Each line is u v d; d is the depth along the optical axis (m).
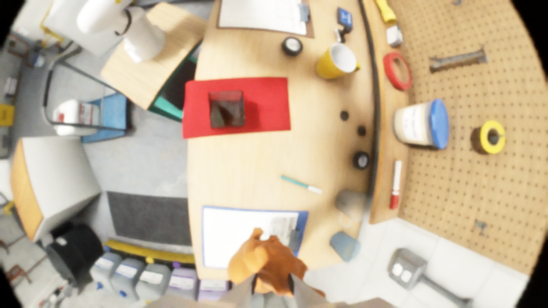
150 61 0.497
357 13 0.479
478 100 0.140
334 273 0.666
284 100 0.442
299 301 0.077
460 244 0.162
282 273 0.153
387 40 0.327
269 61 0.426
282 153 0.459
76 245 0.678
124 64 0.465
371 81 0.511
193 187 0.414
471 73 0.140
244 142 0.434
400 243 0.368
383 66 0.326
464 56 0.132
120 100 0.945
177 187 1.233
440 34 0.188
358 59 0.492
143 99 0.511
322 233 0.518
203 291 0.938
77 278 0.484
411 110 0.282
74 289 0.431
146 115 1.118
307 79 0.455
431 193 0.285
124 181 1.111
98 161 1.021
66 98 0.804
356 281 0.508
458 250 0.169
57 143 0.600
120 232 1.106
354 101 0.499
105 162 1.045
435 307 0.149
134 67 0.481
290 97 0.449
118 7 0.186
